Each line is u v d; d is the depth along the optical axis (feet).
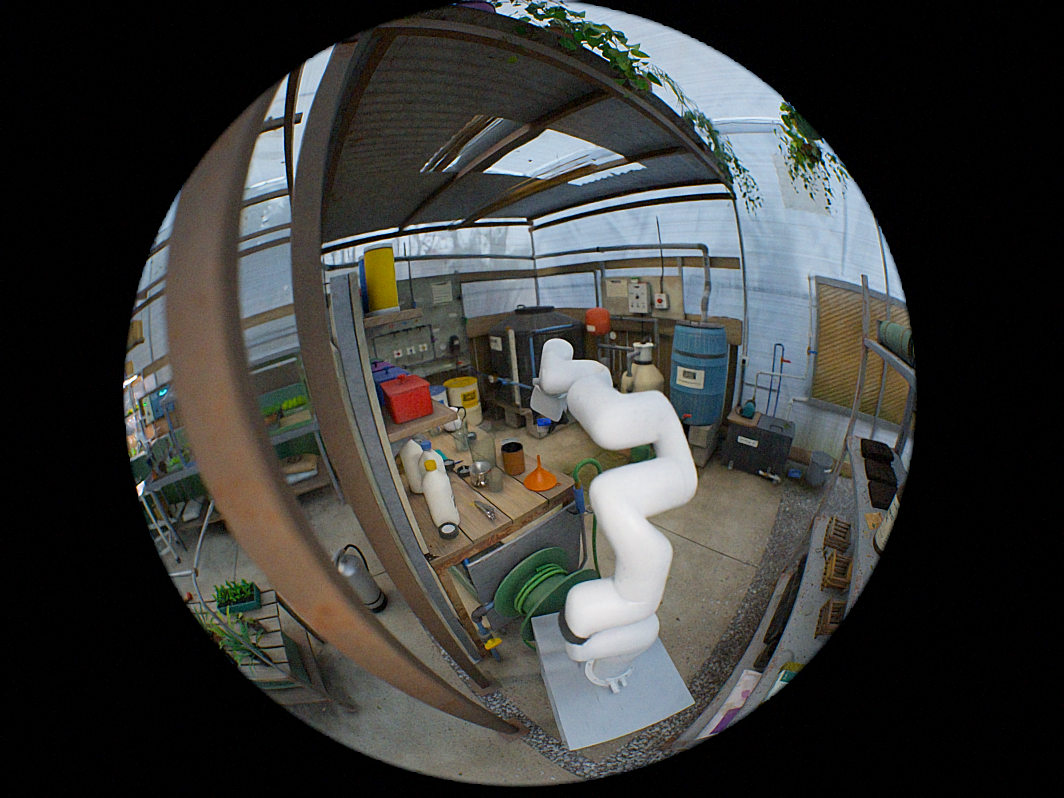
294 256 0.985
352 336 1.729
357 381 1.810
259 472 0.364
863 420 3.952
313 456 7.887
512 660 3.254
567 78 2.117
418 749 1.286
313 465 7.463
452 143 4.161
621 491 1.184
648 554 1.053
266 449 0.426
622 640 1.154
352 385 1.792
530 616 2.329
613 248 9.600
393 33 0.596
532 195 8.015
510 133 4.164
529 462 4.014
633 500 1.166
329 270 7.927
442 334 11.245
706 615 3.271
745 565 3.945
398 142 3.373
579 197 9.398
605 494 1.195
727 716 0.867
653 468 1.277
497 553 2.775
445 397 10.516
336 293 1.593
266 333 7.079
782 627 1.613
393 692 2.376
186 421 0.248
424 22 0.594
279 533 0.391
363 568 3.966
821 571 1.616
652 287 8.999
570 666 1.652
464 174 5.323
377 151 3.420
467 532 2.797
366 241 8.452
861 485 1.251
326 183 3.564
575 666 1.645
